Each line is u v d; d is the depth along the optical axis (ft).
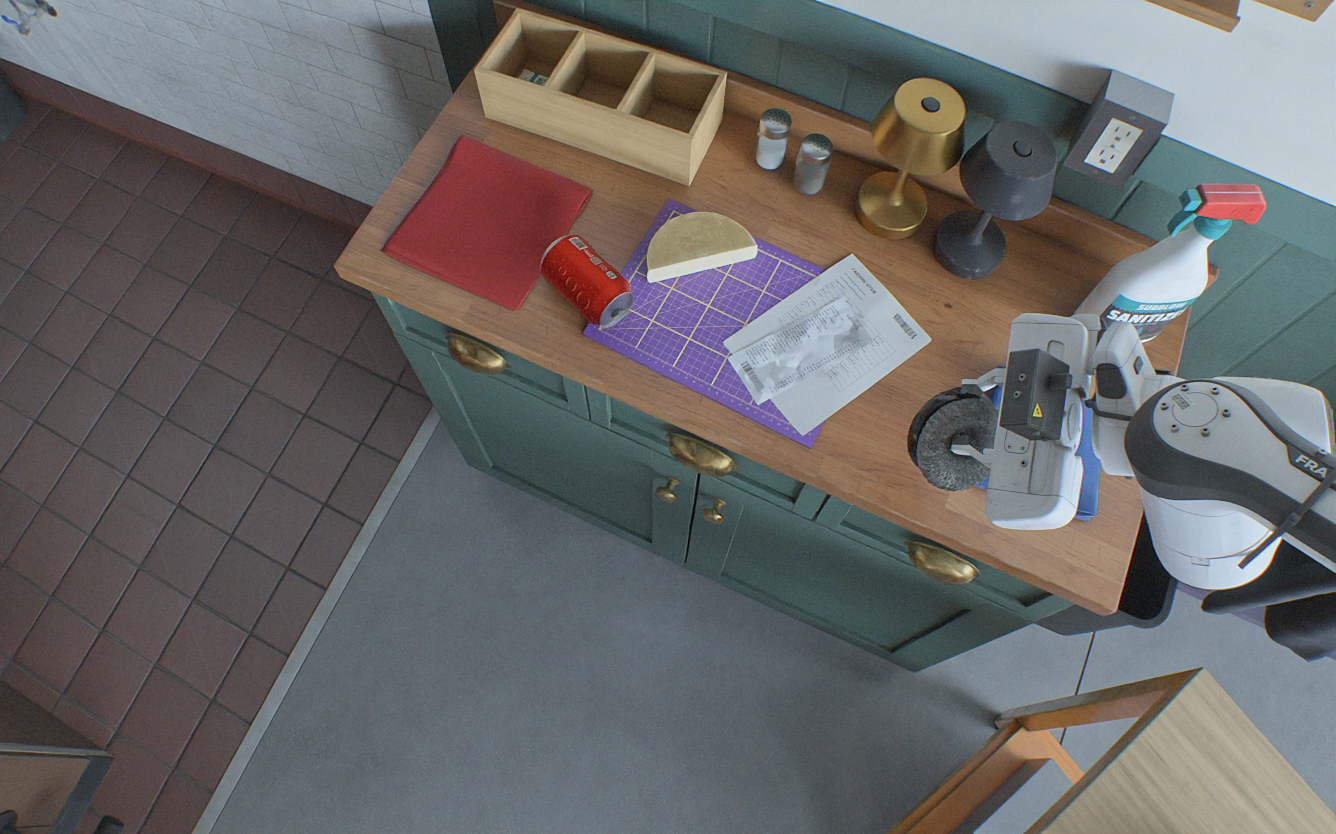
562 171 3.856
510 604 6.122
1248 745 3.416
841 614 5.262
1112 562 3.183
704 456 3.738
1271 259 3.247
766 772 5.684
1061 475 2.477
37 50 6.974
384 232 3.762
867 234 3.714
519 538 6.292
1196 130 2.938
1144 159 3.125
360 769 5.726
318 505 6.404
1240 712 3.466
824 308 3.574
